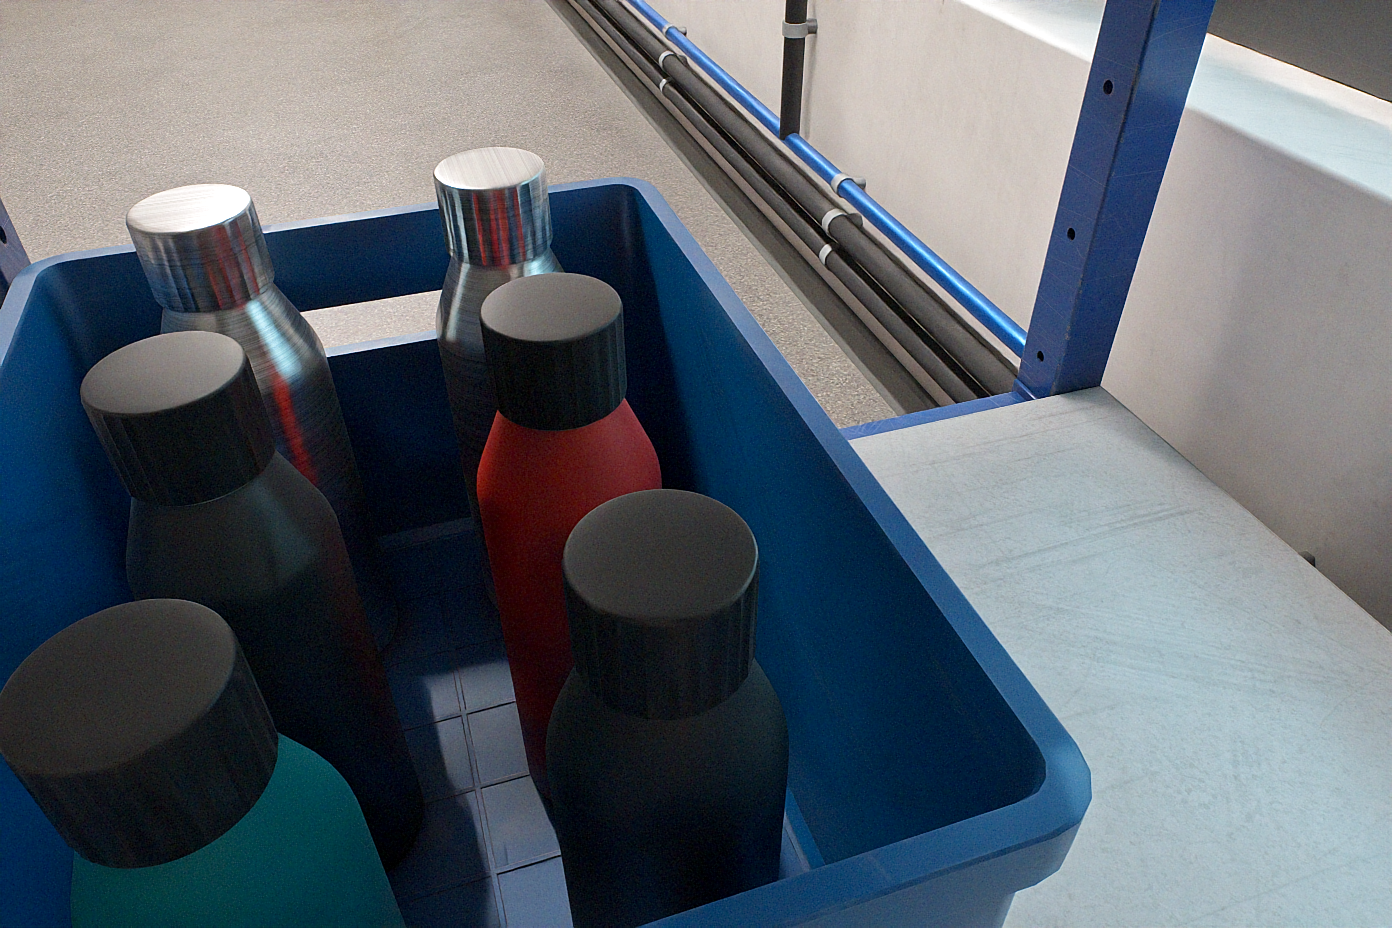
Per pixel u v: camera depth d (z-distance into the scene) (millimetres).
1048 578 595
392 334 1401
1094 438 702
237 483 311
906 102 1082
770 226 1525
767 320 1420
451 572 586
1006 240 959
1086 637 559
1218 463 757
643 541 240
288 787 239
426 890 432
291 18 2700
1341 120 686
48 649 215
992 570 601
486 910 426
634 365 583
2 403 376
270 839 231
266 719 231
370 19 2683
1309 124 681
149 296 474
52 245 1633
